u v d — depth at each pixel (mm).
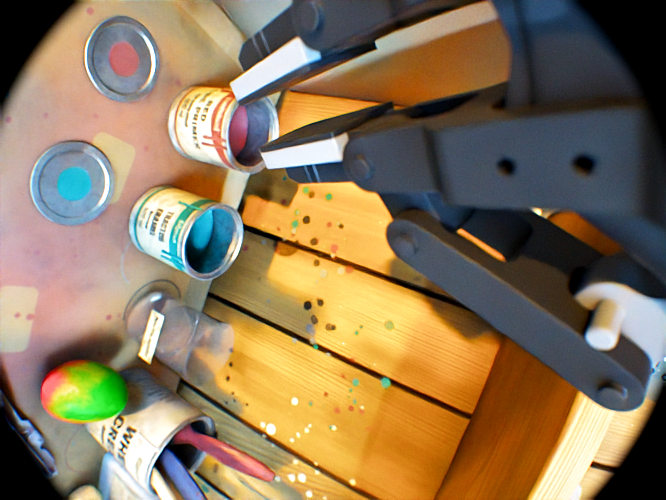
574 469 137
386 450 397
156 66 302
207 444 383
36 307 271
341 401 427
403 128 52
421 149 52
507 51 270
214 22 345
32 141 227
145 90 301
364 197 449
